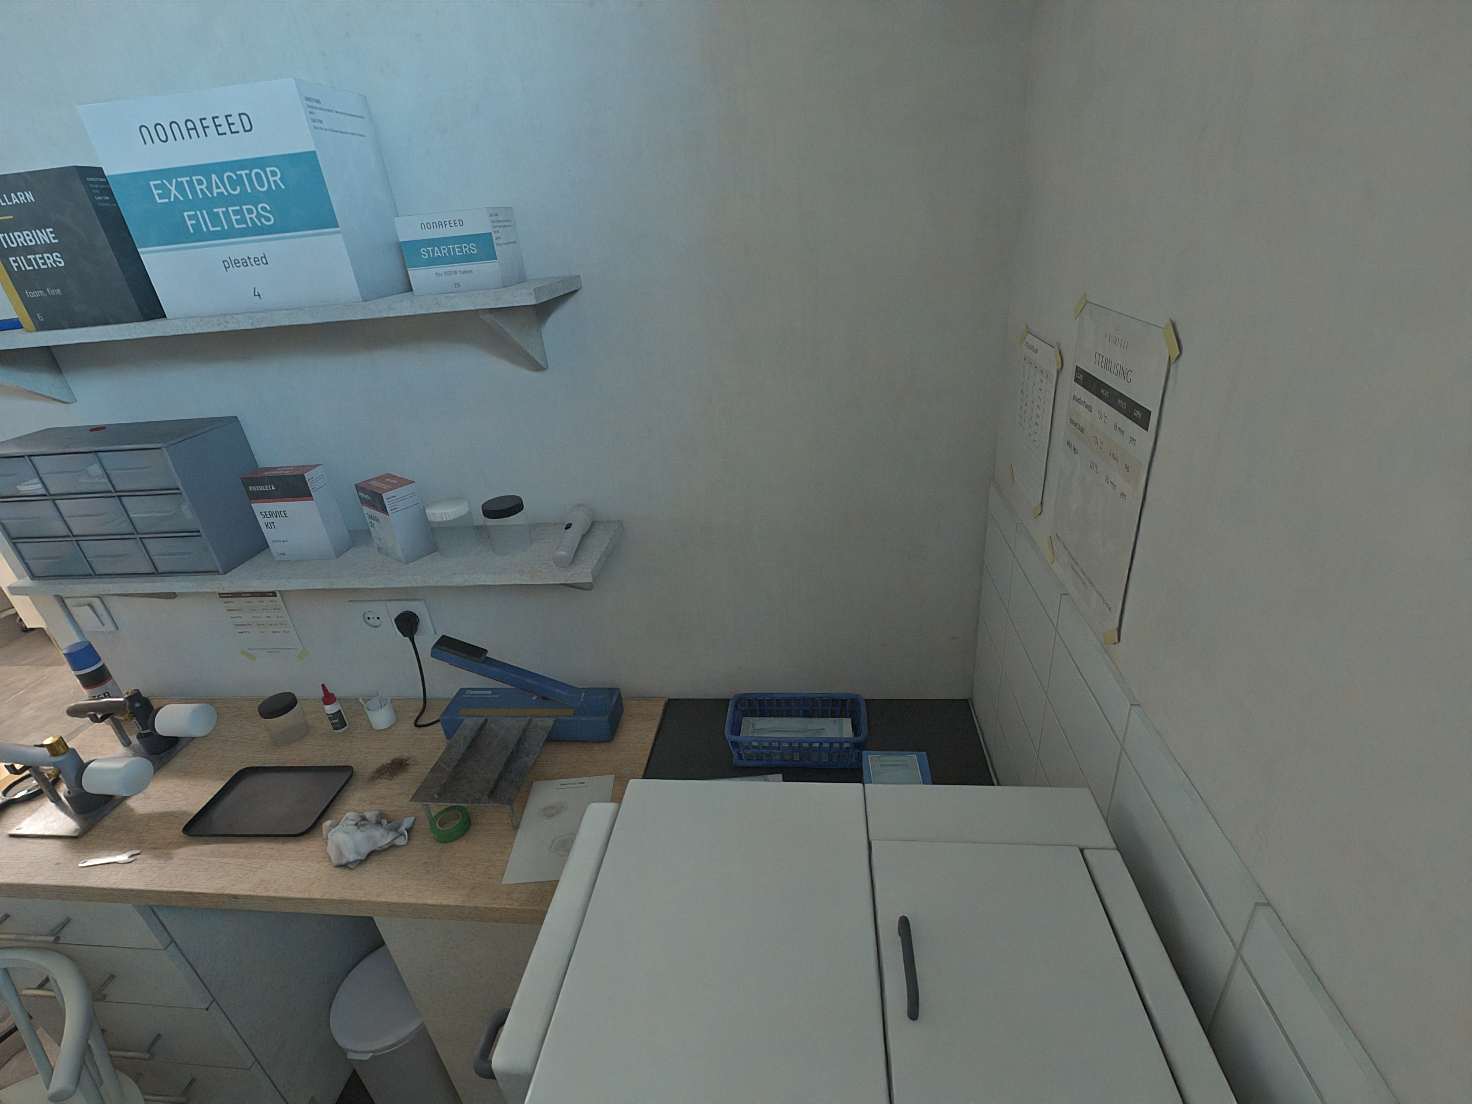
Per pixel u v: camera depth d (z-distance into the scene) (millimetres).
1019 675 987
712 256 1033
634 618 1346
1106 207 665
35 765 1223
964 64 894
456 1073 1284
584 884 610
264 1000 1412
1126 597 647
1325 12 375
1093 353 699
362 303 926
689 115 955
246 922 1374
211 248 929
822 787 673
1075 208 745
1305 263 396
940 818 627
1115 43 635
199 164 883
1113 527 663
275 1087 1438
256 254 927
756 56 915
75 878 1127
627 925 560
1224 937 484
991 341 1042
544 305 1094
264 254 927
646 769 1246
